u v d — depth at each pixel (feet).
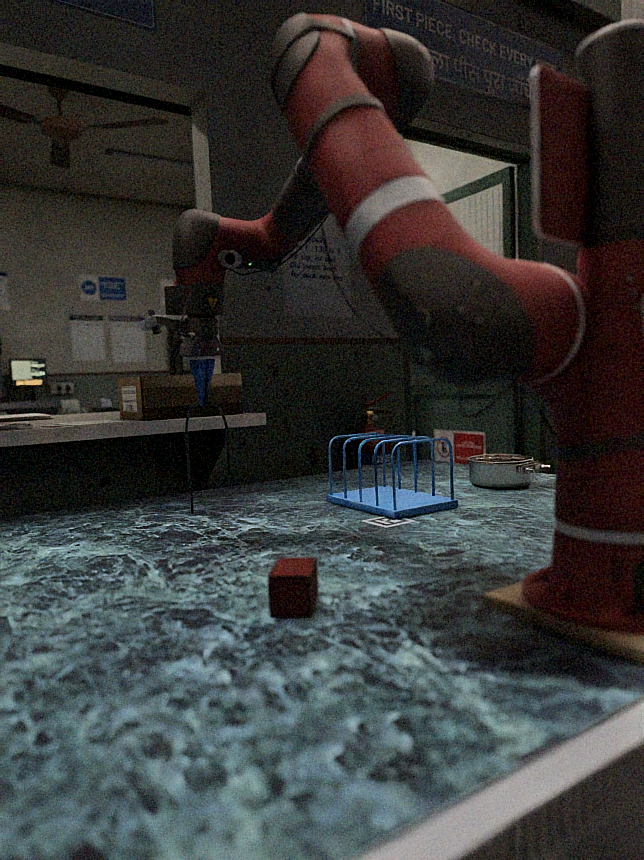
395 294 1.978
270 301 7.023
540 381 2.315
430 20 8.137
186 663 2.051
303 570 2.453
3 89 10.966
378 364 7.934
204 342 3.606
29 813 1.355
